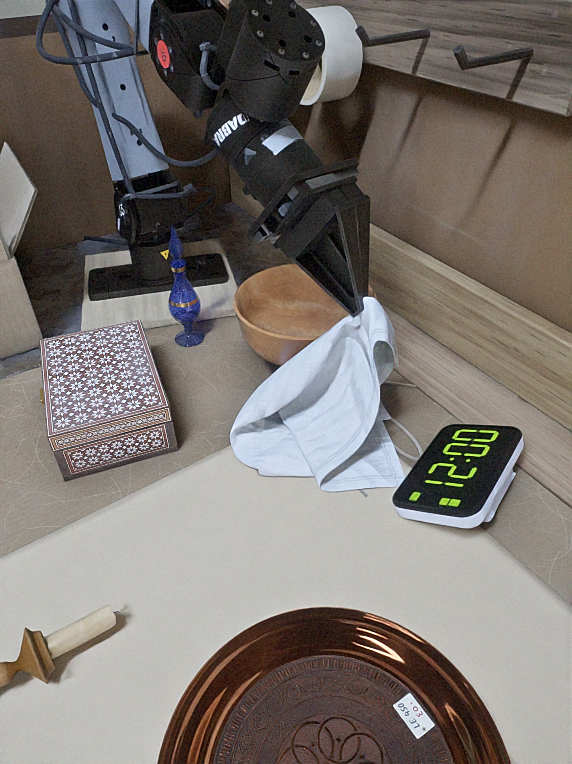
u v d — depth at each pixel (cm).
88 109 86.4
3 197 70.4
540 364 58.7
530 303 59.9
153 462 56.6
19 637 43.2
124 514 51.7
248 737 37.5
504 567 46.9
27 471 56.0
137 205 69.4
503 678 40.2
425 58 57.1
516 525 50.0
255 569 47.2
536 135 52.6
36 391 65.3
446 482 49.7
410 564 47.2
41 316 77.3
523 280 59.6
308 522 50.7
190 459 56.8
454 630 42.9
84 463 54.3
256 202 97.6
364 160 73.9
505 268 61.0
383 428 59.0
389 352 54.4
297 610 43.4
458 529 49.7
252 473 55.2
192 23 47.8
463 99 57.9
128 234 73.4
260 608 44.6
